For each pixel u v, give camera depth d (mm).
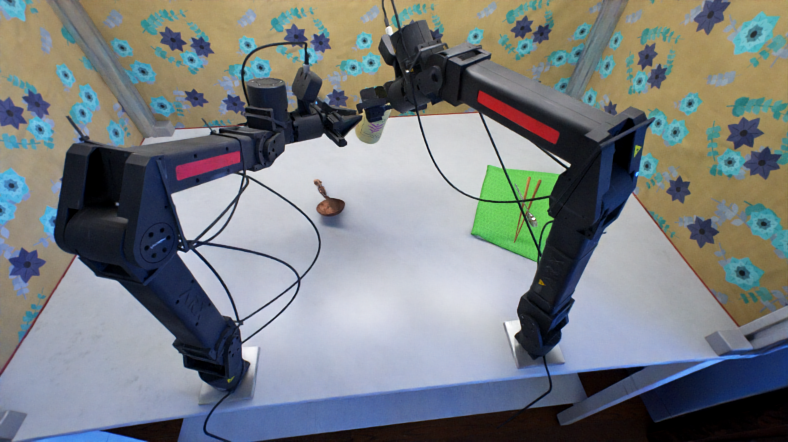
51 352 661
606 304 729
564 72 1090
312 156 1023
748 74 654
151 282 384
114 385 624
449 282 760
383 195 924
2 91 678
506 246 816
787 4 598
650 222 872
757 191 650
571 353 664
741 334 657
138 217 332
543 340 599
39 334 683
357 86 1053
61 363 649
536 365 638
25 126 711
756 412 956
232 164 488
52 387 624
